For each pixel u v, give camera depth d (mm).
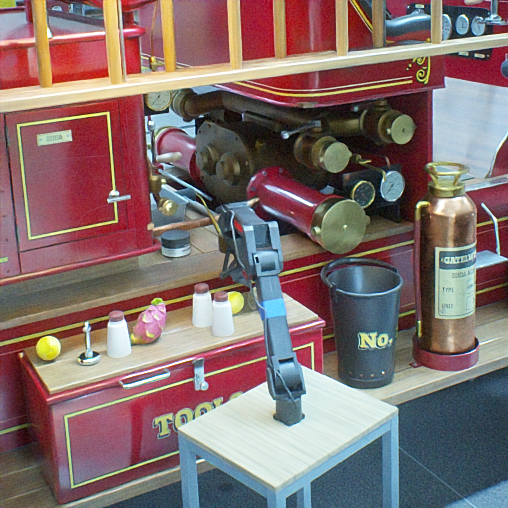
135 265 2609
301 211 2715
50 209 2280
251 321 2383
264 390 2154
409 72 2676
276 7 2352
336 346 2640
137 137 2366
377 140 2847
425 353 2696
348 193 2767
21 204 2242
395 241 2873
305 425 1992
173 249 2666
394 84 2658
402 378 2645
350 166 3202
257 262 2088
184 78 2143
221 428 1997
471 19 3384
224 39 2857
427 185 2818
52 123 2242
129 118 2340
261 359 2323
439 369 2678
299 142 2766
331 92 2555
